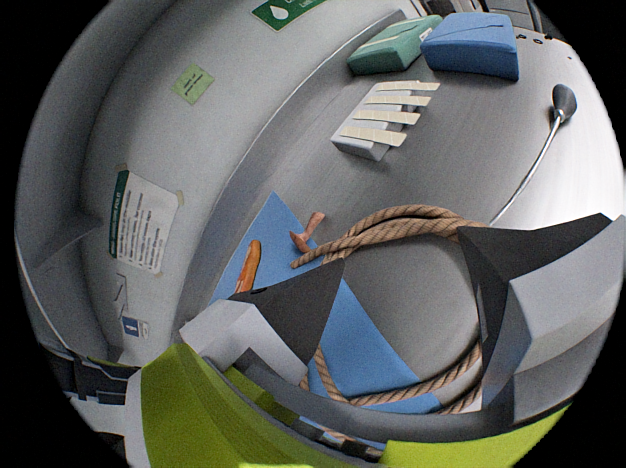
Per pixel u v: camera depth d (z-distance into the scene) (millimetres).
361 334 145
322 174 280
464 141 136
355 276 176
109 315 295
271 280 266
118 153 196
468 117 136
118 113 150
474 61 109
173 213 351
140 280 358
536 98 58
